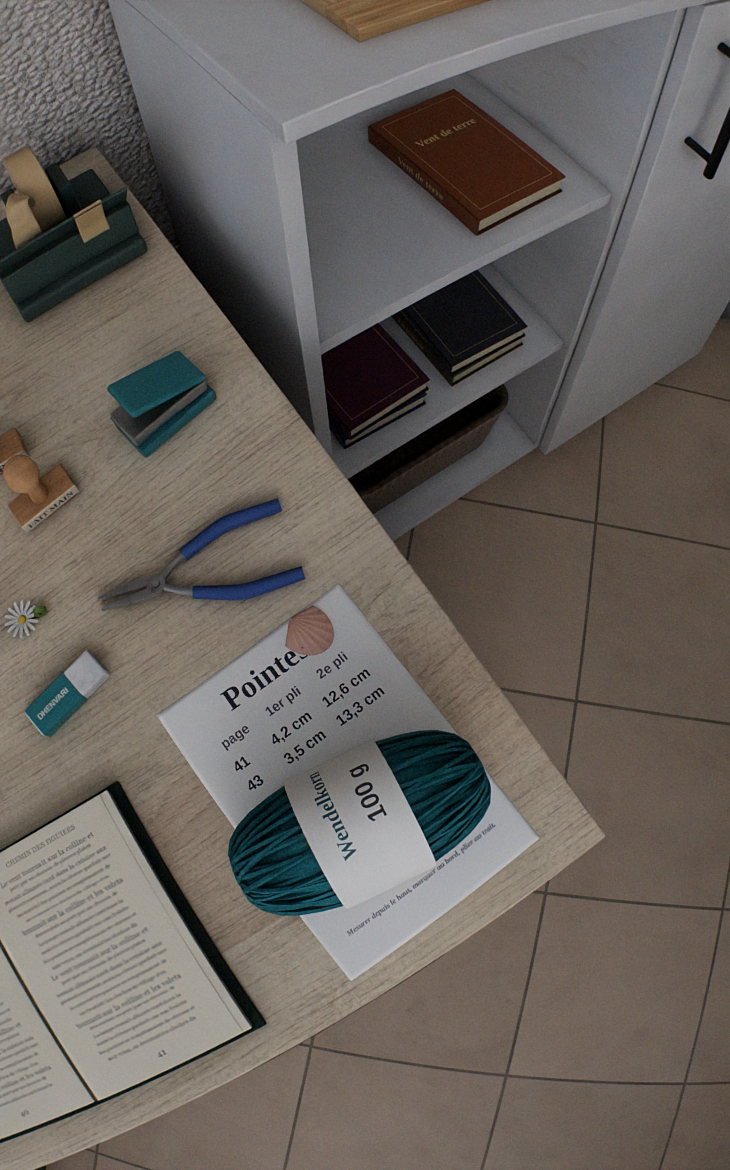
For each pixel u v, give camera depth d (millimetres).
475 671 513
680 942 1108
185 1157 1005
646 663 1263
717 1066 1027
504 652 1277
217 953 454
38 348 607
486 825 480
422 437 1310
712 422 1407
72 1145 407
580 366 1062
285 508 554
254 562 542
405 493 1278
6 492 565
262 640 523
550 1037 1067
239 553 544
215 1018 431
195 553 539
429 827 411
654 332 1130
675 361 1333
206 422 578
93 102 655
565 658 1270
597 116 706
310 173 781
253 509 543
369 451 991
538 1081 1042
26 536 553
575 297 953
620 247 829
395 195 767
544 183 741
